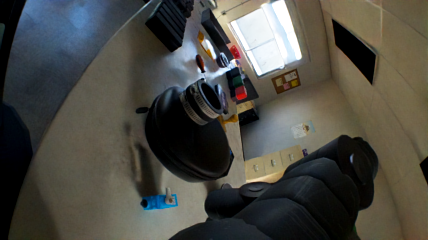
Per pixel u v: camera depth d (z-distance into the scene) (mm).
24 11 692
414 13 624
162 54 442
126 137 261
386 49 1258
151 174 282
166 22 429
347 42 2091
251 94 2504
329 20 2383
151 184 273
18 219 88
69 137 175
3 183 379
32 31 779
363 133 2657
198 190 383
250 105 3519
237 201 82
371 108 2143
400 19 828
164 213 272
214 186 452
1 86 269
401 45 980
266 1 2468
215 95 344
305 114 3611
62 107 175
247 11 2632
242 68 3587
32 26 776
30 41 767
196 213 346
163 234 250
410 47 861
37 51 825
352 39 1896
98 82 239
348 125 2920
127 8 1965
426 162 932
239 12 2652
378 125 2038
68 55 1084
